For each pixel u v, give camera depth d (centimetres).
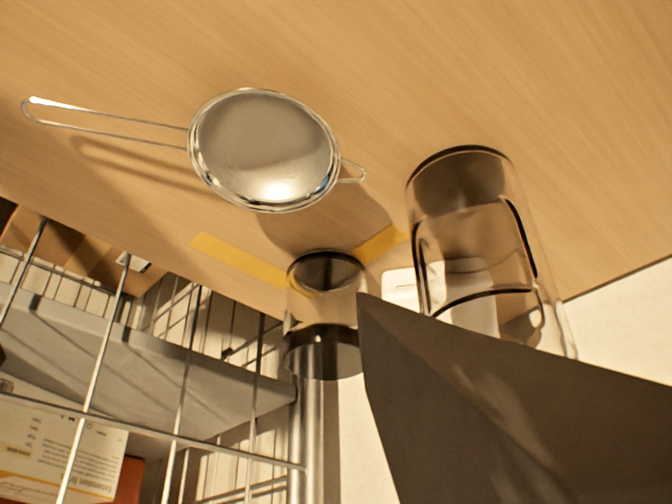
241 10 21.2
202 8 21.1
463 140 26.8
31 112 25.4
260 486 52.4
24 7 21.0
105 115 24.0
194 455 77.2
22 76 23.7
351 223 32.3
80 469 50.7
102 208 31.2
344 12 21.2
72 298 126.6
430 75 23.6
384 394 7.5
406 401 6.2
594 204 30.7
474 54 22.7
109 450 54.5
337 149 24.2
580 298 39.9
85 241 91.2
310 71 23.5
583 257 35.1
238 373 48.5
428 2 20.8
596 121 25.7
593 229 32.7
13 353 43.4
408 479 6.6
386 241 33.7
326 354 31.3
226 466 69.2
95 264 96.9
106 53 22.8
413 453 6.2
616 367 35.6
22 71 23.5
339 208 31.1
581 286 38.1
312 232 33.0
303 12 21.2
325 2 20.9
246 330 80.8
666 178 28.9
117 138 25.1
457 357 5.3
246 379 48.8
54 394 50.5
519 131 26.2
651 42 22.2
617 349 36.1
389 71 23.5
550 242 33.8
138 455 68.9
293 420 51.5
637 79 23.7
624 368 35.2
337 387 58.2
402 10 21.1
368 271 36.6
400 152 27.5
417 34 22.0
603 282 37.8
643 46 22.3
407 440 6.4
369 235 33.2
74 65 23.2
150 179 29.2
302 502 45.4
